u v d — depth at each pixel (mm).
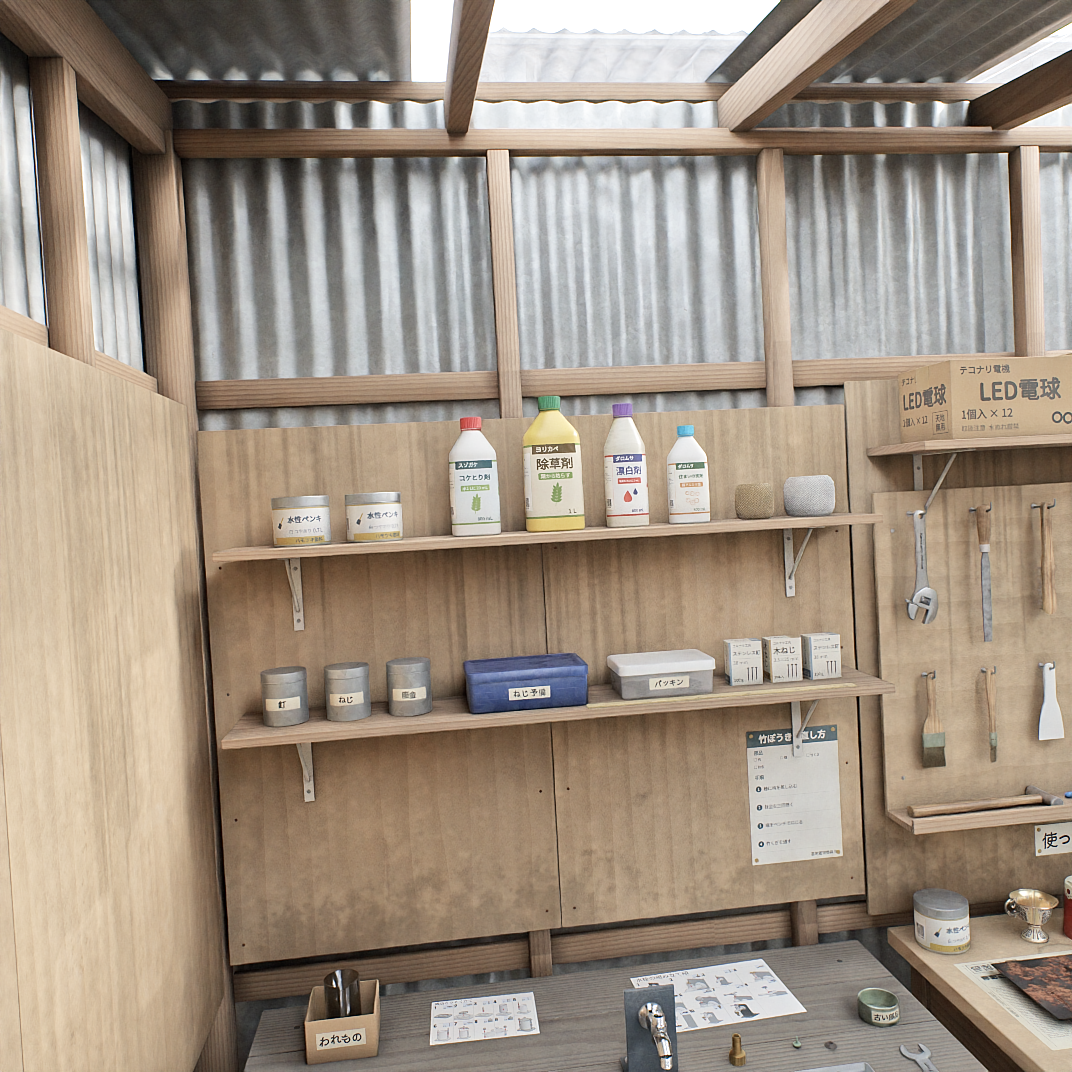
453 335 2006
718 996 1866
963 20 1819
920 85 2147
